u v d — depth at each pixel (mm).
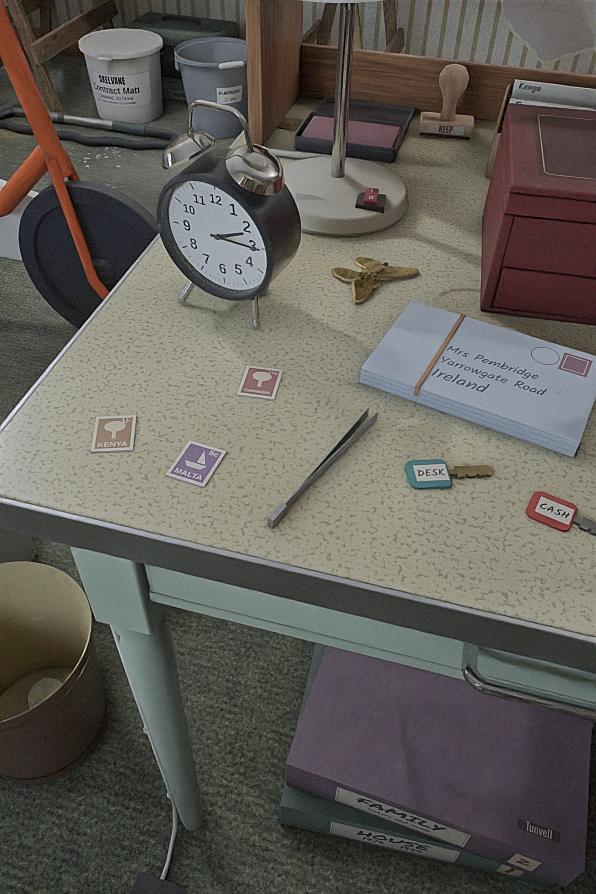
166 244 526
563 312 546
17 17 2474
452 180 722
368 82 838
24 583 995
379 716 944
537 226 502
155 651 610
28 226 1468
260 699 1110
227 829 978
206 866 946
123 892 923
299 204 641
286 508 406
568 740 927
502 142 592
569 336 539
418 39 2803
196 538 397
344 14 565
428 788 881
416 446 453
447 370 485
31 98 1266
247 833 976
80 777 1022
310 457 444
